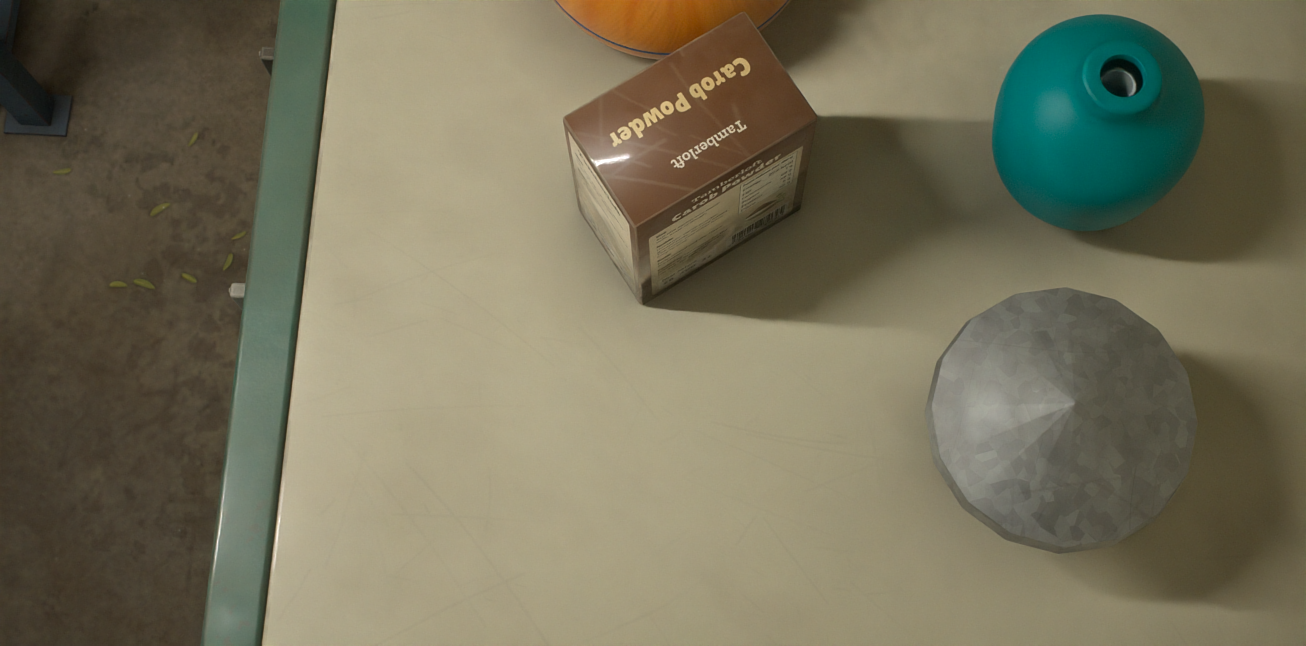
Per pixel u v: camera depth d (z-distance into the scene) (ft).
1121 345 3.204
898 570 3.459
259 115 8.938
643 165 3.139
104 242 8.786
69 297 8.720
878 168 3.655
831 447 3.518
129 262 8.760
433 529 3.486
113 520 8.457
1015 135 3.326
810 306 3.587
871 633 3.431
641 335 3.575
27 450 8.541
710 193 3.184
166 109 8.950
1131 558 3.461
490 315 3.588
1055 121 3.266
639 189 3.128
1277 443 3.512
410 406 3.545
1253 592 3.443
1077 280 3.595
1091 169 3.266
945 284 3.595
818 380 3.550
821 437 3.523
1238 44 3.713
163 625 8.337
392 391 3.552
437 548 3.477
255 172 8.866
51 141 8.914
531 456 3.519
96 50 9.029
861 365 3.557
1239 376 3.545
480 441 3.527
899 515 3.484
